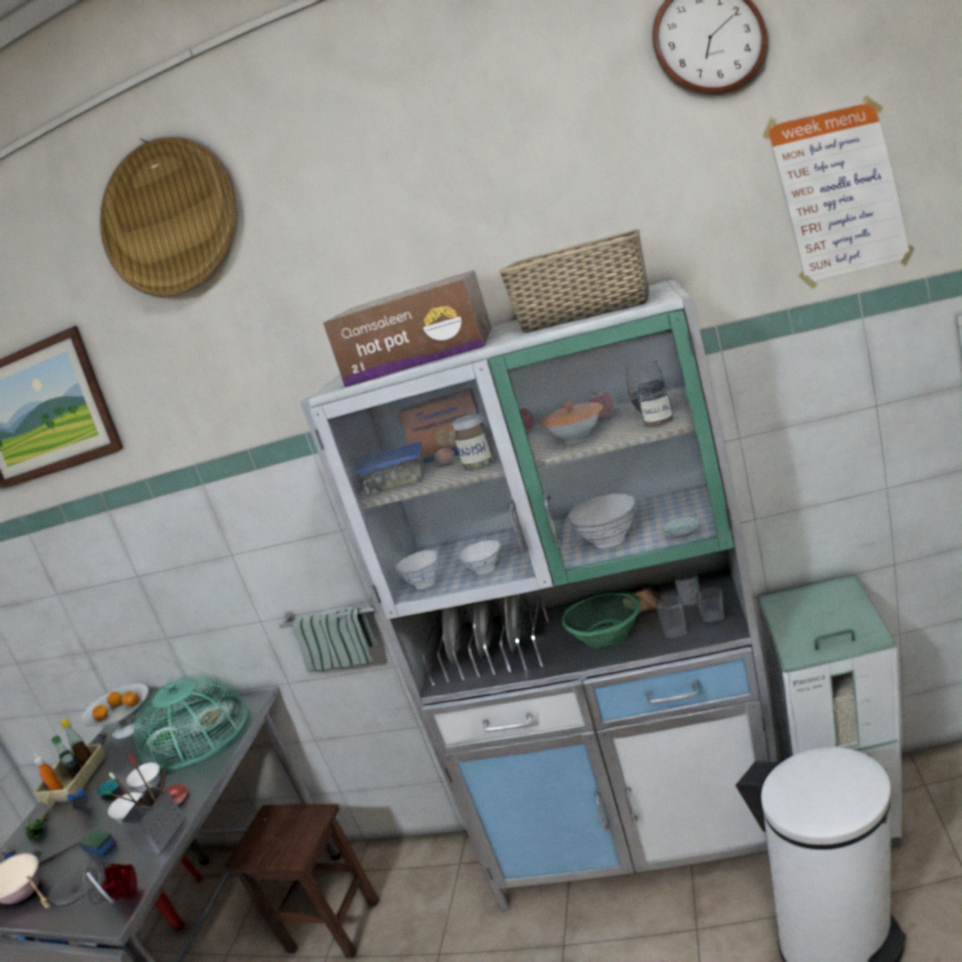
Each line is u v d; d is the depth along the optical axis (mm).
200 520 2452
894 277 1893
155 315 2235
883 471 2075
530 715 2018
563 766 2074
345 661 2457
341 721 2651
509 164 1950
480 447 1887
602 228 1974
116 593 2614
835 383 2014
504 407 1743
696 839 2108
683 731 1981
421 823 2772
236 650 2613
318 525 2393
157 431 2368
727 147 1852
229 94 1977
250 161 2037
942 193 1794
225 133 2017
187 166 2059
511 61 1855
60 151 2093
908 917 1808
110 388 2341
